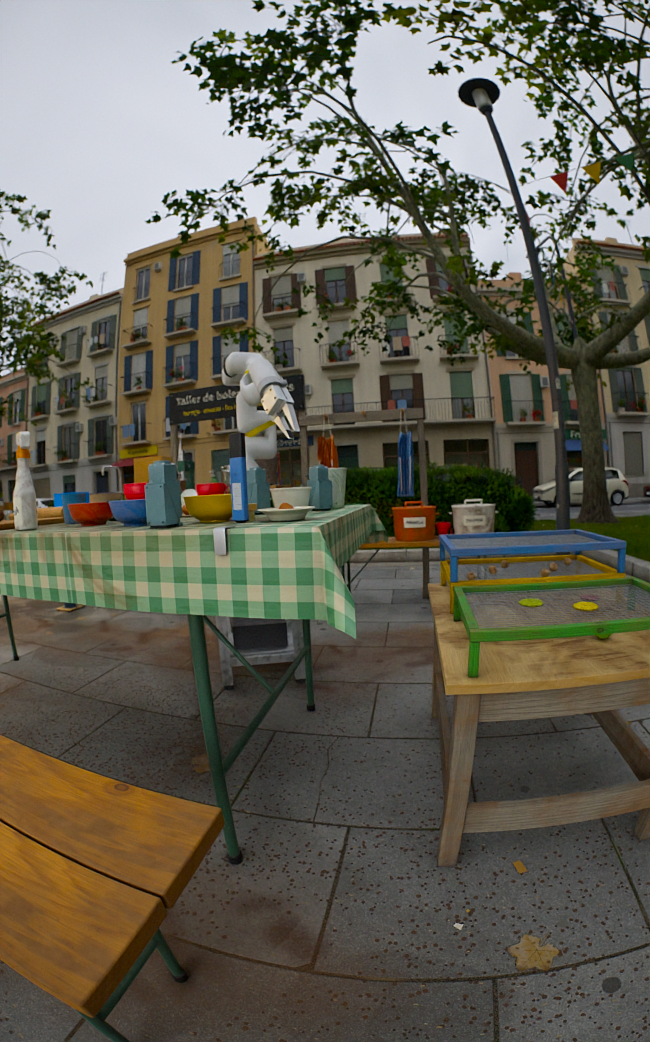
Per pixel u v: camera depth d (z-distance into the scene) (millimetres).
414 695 1448
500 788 863
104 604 646
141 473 1369
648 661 545
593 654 622
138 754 1086
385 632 2184
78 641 2084
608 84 3015
